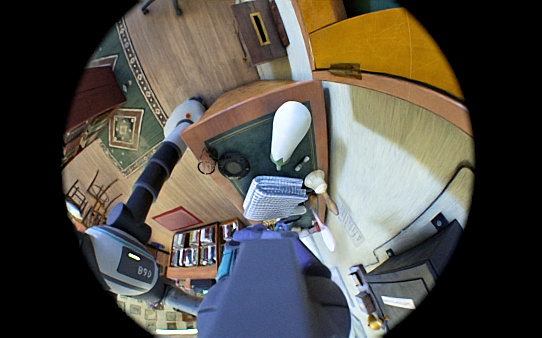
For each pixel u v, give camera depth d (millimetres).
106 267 78
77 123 228
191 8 460
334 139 366
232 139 301
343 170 377
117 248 126
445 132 61
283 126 238
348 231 453
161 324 1592
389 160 181
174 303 179
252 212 378
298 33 251
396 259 143
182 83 839
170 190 1444
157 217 1696
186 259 1563
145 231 273
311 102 287
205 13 529
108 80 455
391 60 53
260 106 270
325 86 289
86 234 76
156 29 466
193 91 908
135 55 519
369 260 308
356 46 75
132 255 150
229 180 372
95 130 559
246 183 393
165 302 174
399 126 136
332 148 400
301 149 363
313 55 146
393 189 184
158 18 406
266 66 708
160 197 1472
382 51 55
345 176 375
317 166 420
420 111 90
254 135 308
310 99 282
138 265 148
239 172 343
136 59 546
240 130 292
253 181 359
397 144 152
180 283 1322
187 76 818
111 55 378
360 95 193
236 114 269
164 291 208
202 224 2021
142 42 481
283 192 358
